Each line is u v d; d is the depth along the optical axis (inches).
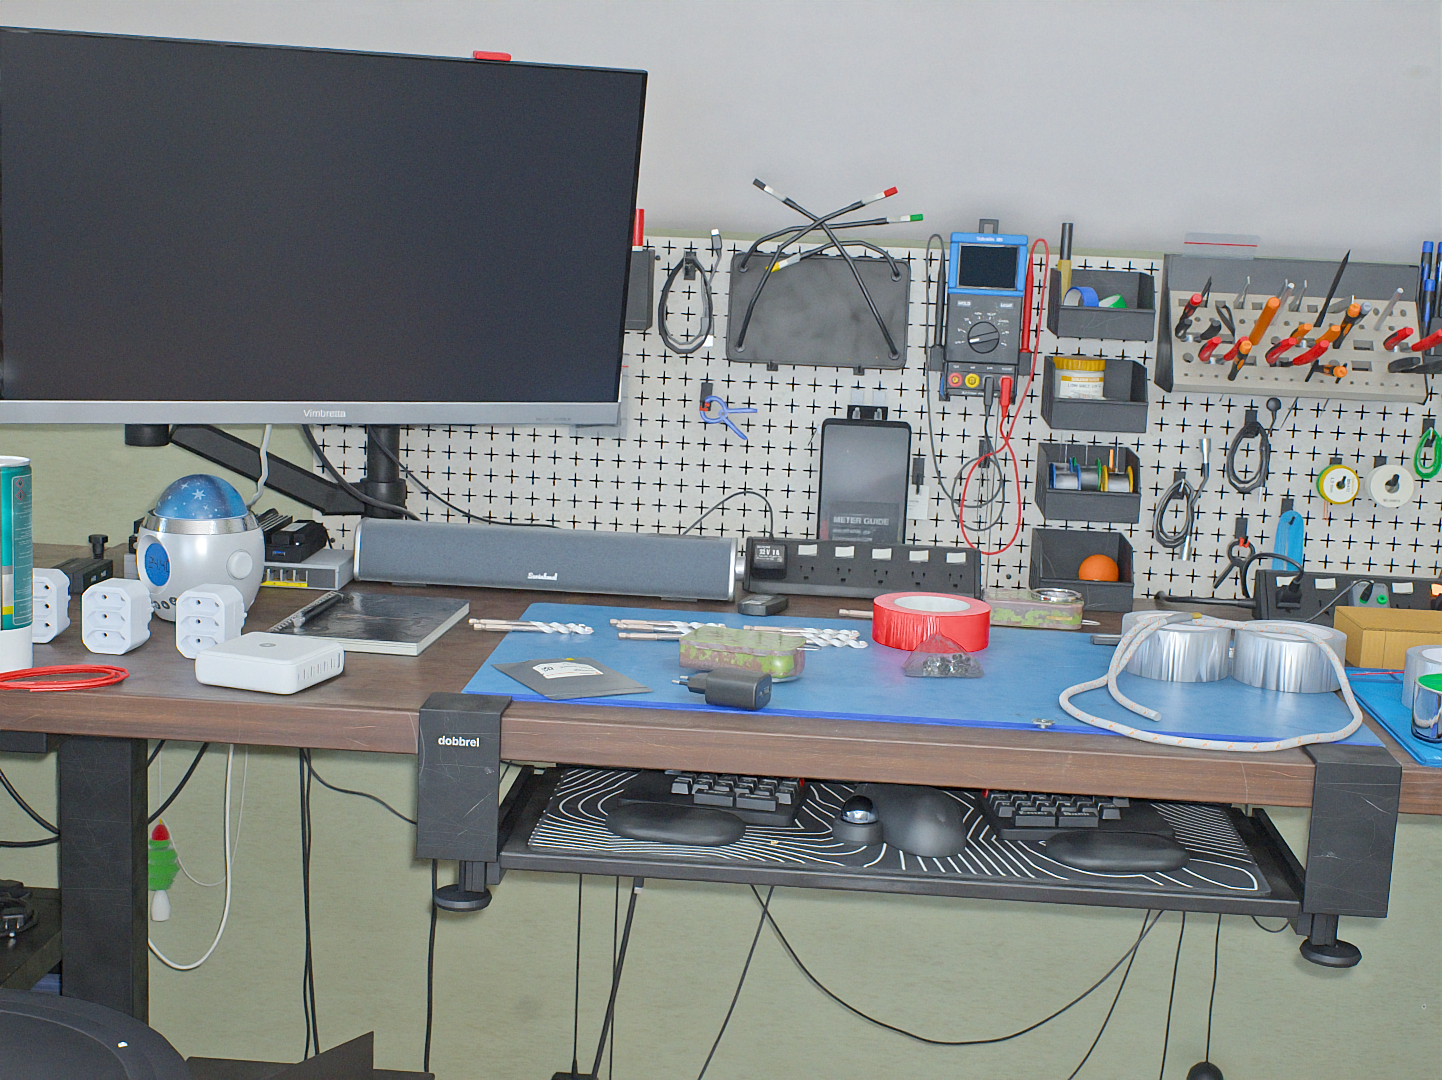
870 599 89.71
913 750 66.44
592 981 99.88
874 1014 99.29
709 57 85.10
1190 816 74.50
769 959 99.15
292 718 67.53
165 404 76.53
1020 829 70.42
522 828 70.02
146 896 82.58
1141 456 93.19
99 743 79.90
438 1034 100.82
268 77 73.86
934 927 98.38
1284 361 88.51
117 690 68.31
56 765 99.71
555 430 95.45
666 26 83.91
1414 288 89.44
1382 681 77.41
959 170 89.31
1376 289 89.55
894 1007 99.17
